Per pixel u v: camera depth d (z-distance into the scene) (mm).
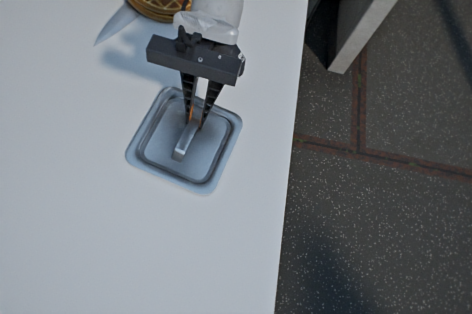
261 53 896
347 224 1777
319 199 1799
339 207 1801
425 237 1818
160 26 876
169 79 831
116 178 734
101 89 795
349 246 1740
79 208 703
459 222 1876
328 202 1801
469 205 1919
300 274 1658
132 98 800
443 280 1756
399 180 1906
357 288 1678
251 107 839
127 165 746
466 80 2211
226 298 688
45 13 838
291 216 1746
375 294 1682
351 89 2059
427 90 2140
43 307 638
